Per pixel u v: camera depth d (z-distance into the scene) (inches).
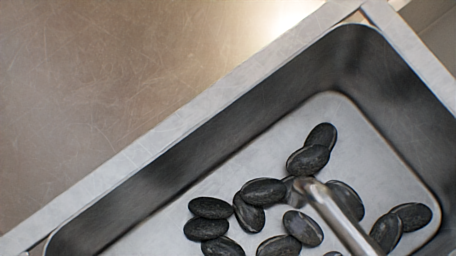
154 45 69.88
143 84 69.00
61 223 33.21
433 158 38.30
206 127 34.93
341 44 37.19
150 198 38.10
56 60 69.54
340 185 39.47
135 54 69.68
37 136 67.85
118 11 70.67
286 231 40.37
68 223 33.35
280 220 40.51
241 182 40.96
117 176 33.69
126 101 68.62
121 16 70.55
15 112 68.38
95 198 33.47
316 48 36.05
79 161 67.31
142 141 34.07
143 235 40.28
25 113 68.35
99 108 68.47
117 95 68.75
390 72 36.70
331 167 41.16
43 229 33.14
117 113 68.35
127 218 38.31
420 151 38.99
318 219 40.51
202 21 70.43
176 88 68.91
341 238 23.36
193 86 68.95
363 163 41.20
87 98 68.69
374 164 41.18
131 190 35.23
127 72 69.27
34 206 66.37
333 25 35.38
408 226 39.74
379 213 40.56
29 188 66.74
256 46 69.85
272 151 41.36
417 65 34.89
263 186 39.63
